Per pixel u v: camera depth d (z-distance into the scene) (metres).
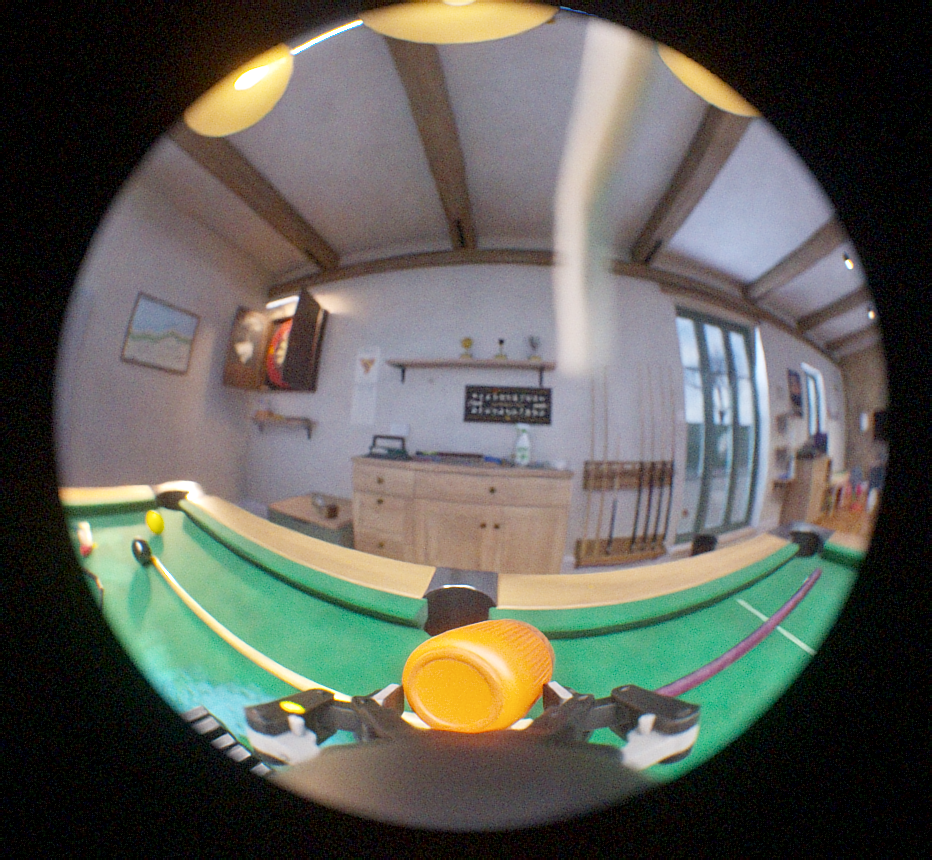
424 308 1.935
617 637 0.223
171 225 0.609
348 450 1.922
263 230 1.431
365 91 0.470
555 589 0.322
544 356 1.797
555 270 1.834
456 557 1.360
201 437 1.494
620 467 1.617
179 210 0.604
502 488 1.354
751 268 1.202
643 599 0.254
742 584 0.190
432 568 0.386
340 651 0.193
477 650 0.091
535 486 1.334
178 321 1.092
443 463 1.476
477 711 0.066
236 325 1.676
